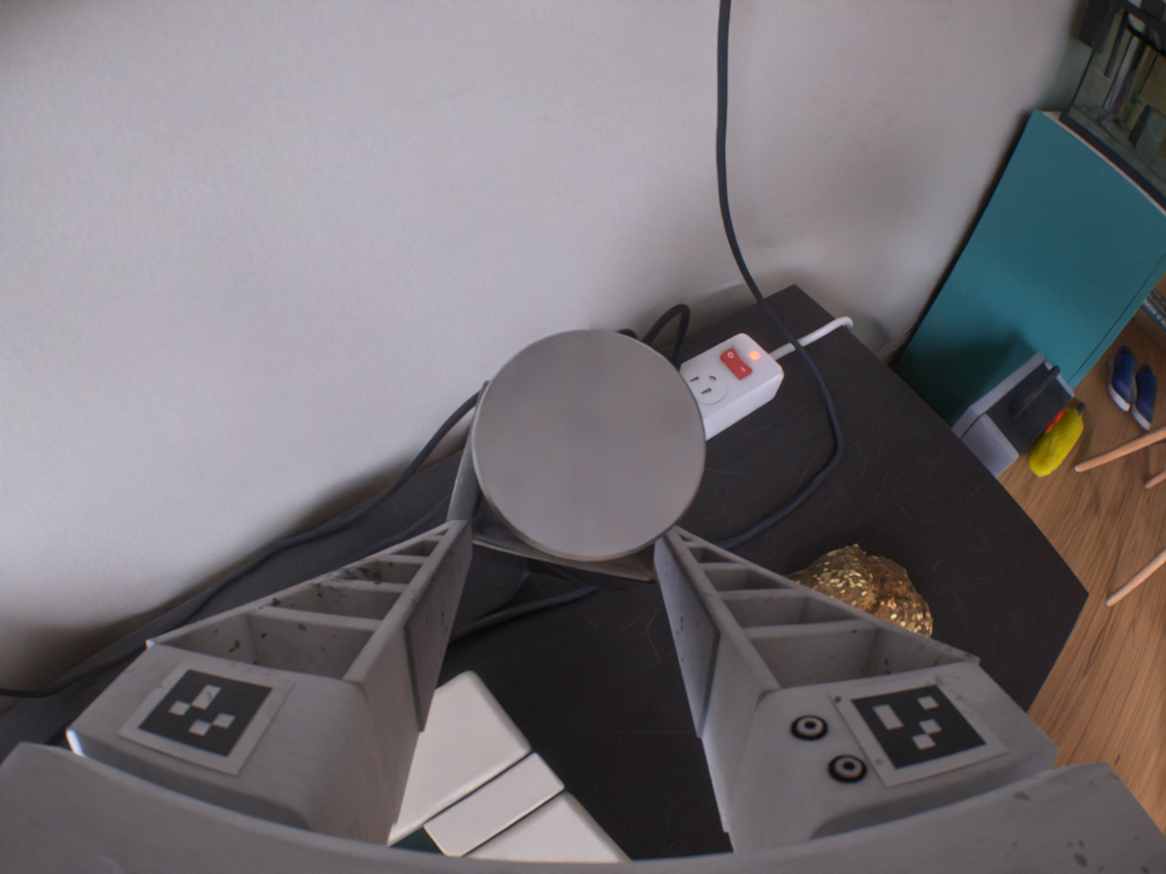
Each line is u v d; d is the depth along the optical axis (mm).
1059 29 549
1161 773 636
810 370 474
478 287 352
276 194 222
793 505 391
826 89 393
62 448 217
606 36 260
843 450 420
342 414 355
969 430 689
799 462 419
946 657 70
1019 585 366
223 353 262
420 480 389
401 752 76
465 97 246
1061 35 569
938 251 912
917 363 1141
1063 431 1080
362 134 228
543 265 373
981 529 394
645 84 301
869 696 61
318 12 169
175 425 268
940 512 402
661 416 100
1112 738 712
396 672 77
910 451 433
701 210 427
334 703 58
